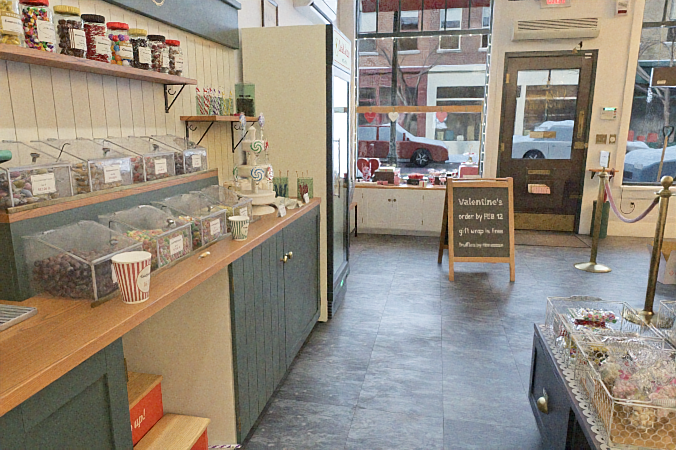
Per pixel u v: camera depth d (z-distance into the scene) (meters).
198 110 2.427
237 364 1.741
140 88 1.947
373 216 5.687
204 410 1.797
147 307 1.152
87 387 0.985
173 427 1.625
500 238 4.042
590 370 1.583
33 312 1.088
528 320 3.216
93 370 0.989
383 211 5.648
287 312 2.328
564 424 1.558
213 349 1.732
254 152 2.276
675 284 3.940
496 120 5.693
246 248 1.752
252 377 1.897
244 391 1.819
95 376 0.996
